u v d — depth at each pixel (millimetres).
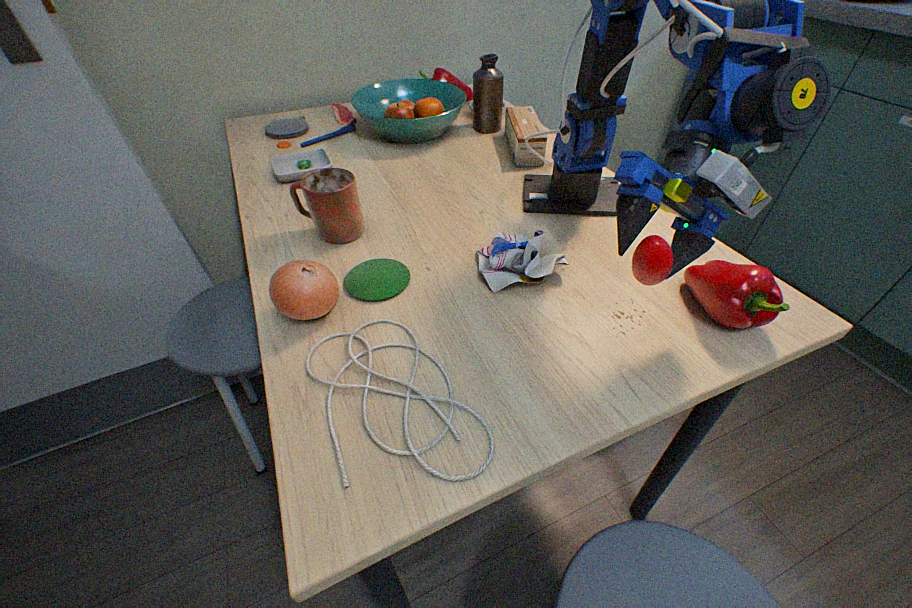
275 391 490
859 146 1223
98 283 1009
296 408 473
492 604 963
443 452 434
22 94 766
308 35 1048
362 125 1046
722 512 1103
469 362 517
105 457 1220
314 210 651
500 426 455
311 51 1070
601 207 754
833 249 1356
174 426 1284
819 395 1353
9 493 1155
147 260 1025
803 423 1283
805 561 1029
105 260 985
